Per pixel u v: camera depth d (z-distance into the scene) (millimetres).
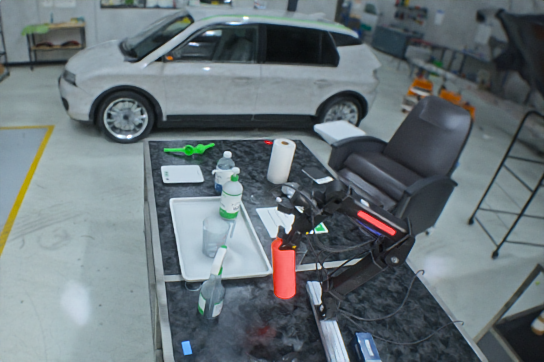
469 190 3346
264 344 1038
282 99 3848
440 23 8755
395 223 825
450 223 2837
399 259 844
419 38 9557
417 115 2546
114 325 1979
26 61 7037
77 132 4230
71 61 4043
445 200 2439
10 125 4394
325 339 1015
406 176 2299
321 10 6967
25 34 6283
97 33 6890
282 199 1000
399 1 10376
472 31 7665
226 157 1671
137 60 3581
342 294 1001
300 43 4237
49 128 4321
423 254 2495
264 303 1179
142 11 6733
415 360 951
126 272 2345
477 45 7574
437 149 2366
